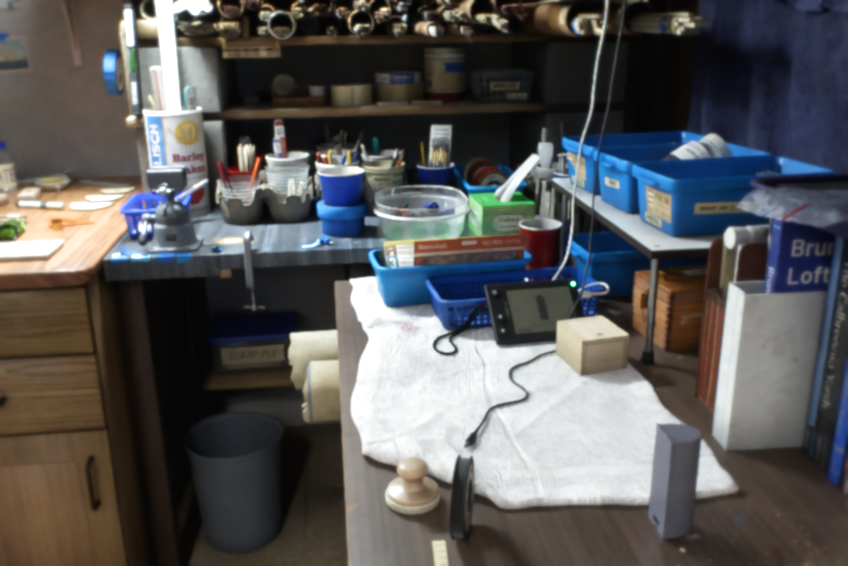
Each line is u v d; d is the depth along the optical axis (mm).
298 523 2032
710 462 872
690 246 1082
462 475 732
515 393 1041
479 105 1918
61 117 2162
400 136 2287
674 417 969
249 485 1854
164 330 2048
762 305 855
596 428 951
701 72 1643
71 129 2174
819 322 868
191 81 1797
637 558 731
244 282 2364
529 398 1027
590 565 723
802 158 1300
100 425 1500
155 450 1694
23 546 1556
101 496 1545
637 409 994
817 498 818
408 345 1193
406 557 736
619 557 733
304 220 1744
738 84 1505
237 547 1909
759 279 917
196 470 1858
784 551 738
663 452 745
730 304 883
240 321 2292
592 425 958
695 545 748
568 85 1902
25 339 1432
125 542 1603
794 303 858
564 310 1224
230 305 2381
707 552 738
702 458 880
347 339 1233
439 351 1162
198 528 2017
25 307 1414
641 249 1103
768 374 882
